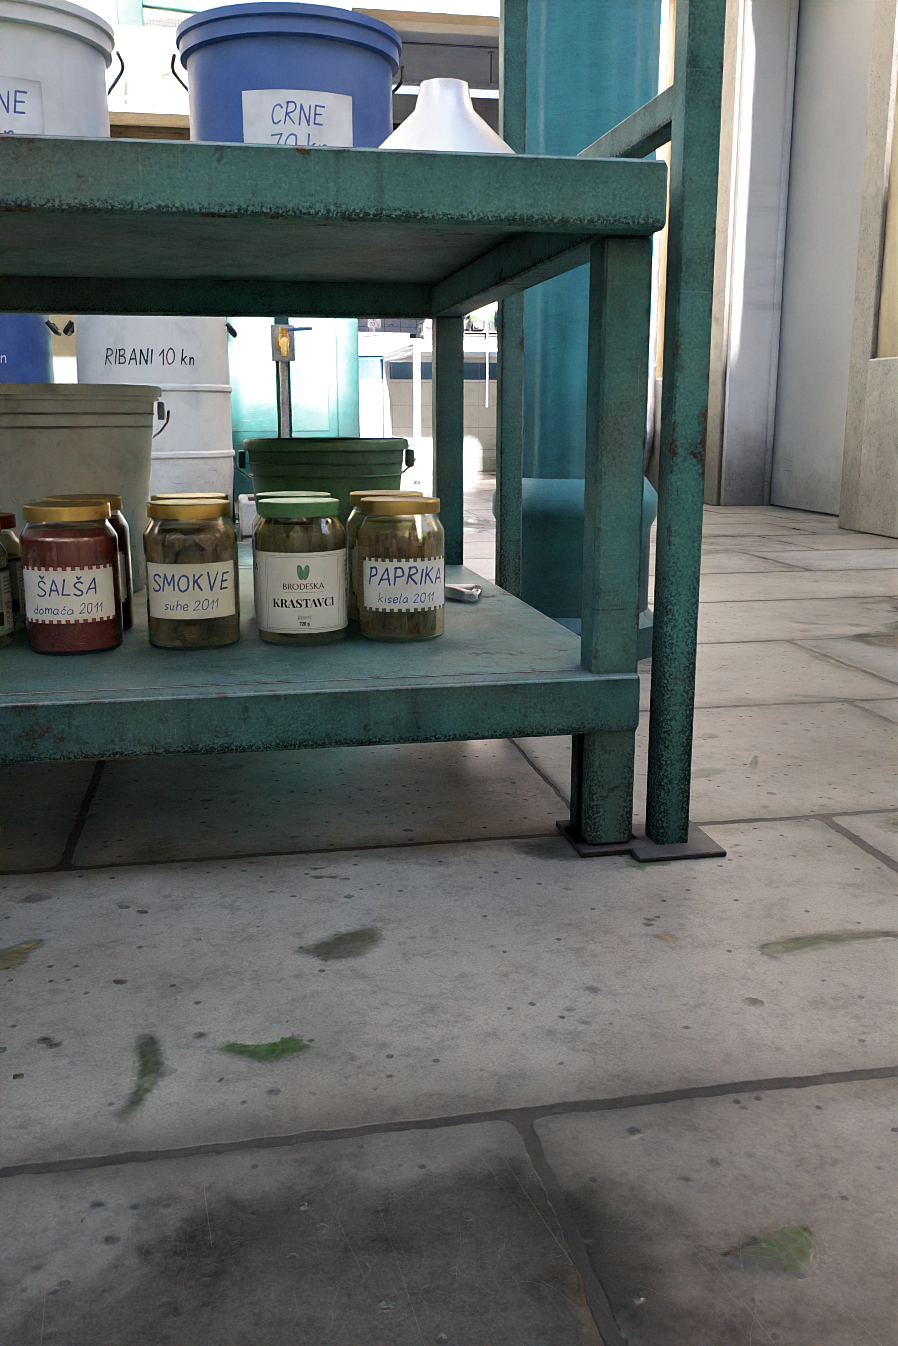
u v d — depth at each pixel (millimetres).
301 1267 513
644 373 918
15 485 1294
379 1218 544
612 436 924
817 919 866
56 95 1264
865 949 817
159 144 791
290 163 809
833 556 3110
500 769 1237
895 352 3557
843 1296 495
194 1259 518
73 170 785
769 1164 583
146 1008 738
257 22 1261
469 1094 643
